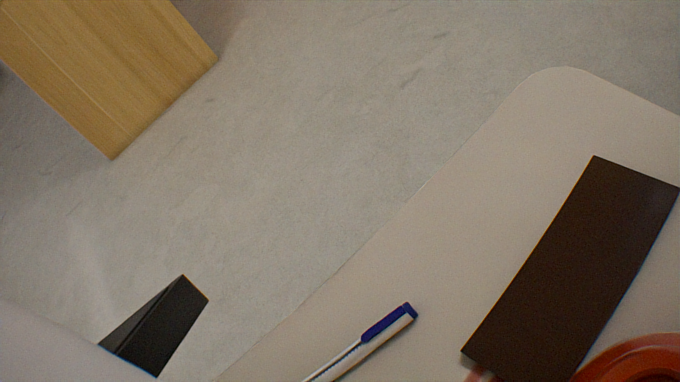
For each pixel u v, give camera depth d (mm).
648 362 229
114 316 1264
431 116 1210
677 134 352
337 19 1611
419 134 1194
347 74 1434
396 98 1297
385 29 1478
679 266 296
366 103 1334
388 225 431
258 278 1146
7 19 1393
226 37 1850
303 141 1353
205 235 1303
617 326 294
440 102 1223
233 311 1117
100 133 1659
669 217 320
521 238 369
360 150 1247
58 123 2091
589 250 330
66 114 1580
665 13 1058
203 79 1751
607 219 336
